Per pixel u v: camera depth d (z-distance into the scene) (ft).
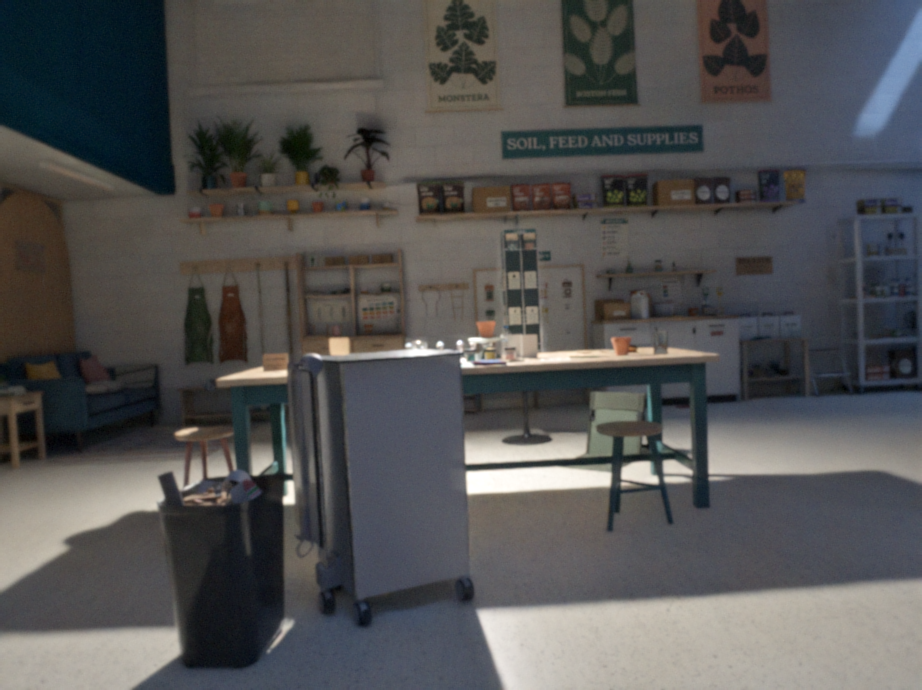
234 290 24.619
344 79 24.594
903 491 11.772
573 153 24.982
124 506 13.344
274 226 24.750
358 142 24.738
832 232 25.477
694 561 9.062
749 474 13.584
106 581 9.284
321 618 7.846
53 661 7.005
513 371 11.079
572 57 24.810
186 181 24.577
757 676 6.135
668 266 25.308
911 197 25.533
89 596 8.762
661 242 25.265
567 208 24.512
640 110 25.049
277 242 24.776
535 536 10.442
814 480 12.851
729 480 13.199
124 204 24.530
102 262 24.582
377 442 7.671
